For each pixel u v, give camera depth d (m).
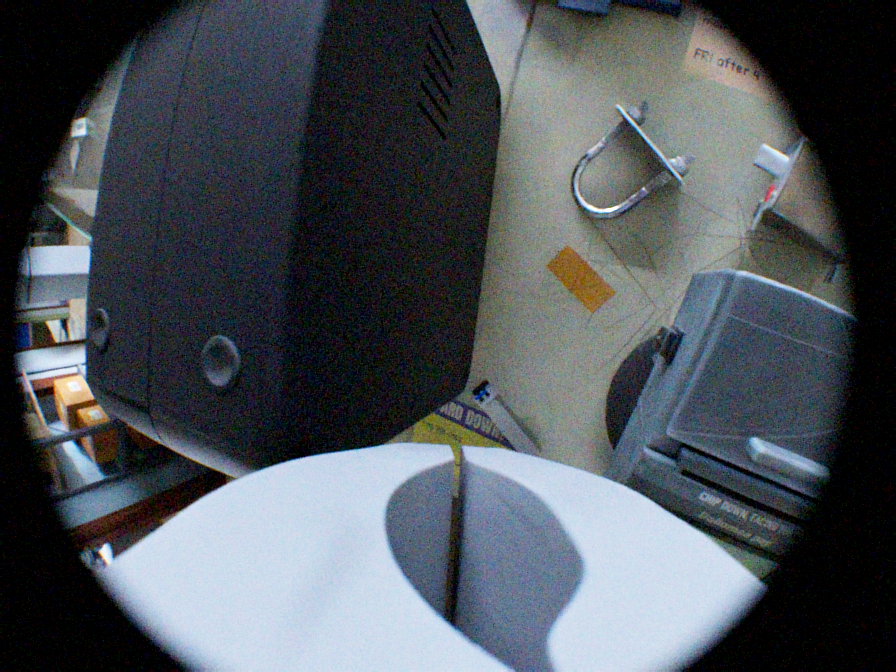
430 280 0.161
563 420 0.242
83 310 3.256
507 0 0.223
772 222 0.165
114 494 1.756
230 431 0.086
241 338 0.084
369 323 0.118
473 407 0.273
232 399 0.086
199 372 0.090
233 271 0.084
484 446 0.272
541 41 0.218
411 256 0.140
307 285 0.089
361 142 0.101
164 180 0.095
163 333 0.095
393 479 0.055
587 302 0.226
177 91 0.093
